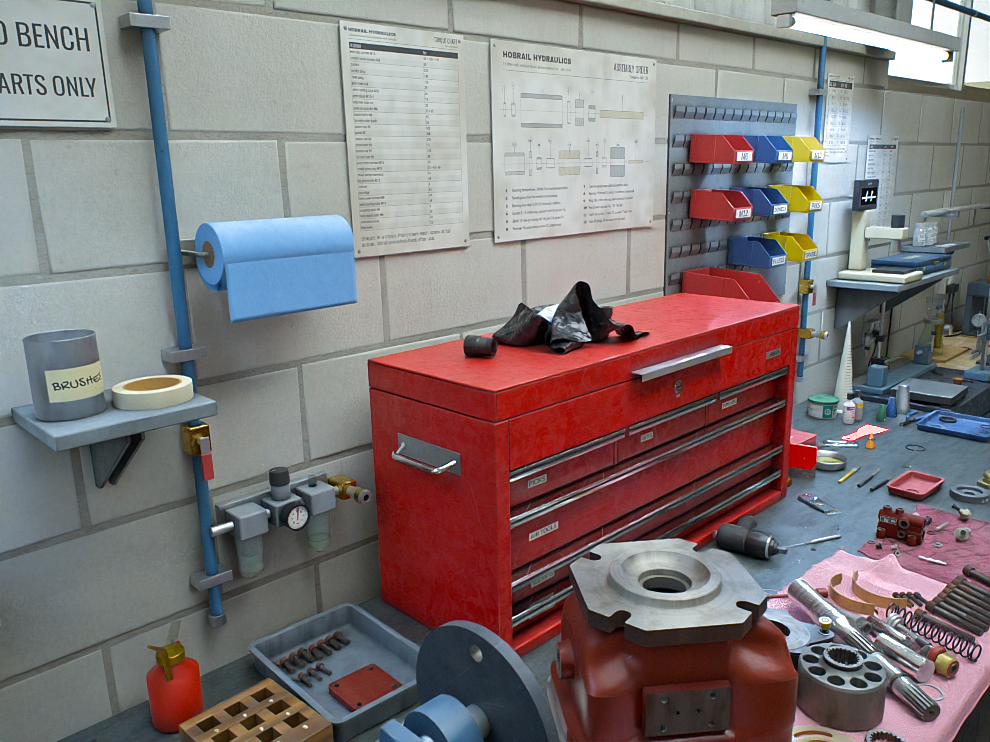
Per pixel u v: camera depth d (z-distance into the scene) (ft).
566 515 4.944
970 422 8.658
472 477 4.444
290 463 4.975
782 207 7.774
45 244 3.844
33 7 3.636
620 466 5.200
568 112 6.177
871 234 9.705
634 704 3.439
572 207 6.382
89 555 4.216
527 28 5.767
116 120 3.970
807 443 7.899
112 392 3.814
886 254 11.048
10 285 3.769
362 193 5.004
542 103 5.968
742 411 6.291
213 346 4.508
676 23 6.969
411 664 4.605
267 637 4.706
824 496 6.863
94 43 3.831
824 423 8.776
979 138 12.952
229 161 4.402
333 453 5.185
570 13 6.045
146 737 4.111
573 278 6.556
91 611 4.267
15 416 3.810
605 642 3.473
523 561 4.727
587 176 6.448
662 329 5.642
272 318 4.734
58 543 4.102
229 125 4.371
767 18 7.956
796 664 4.414
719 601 3.490
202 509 4.499
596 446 4.899
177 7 4.087
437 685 2.498
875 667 4.172
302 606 5.211
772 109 8.281
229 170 4.410
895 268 9.724
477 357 4.936
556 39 5.986
